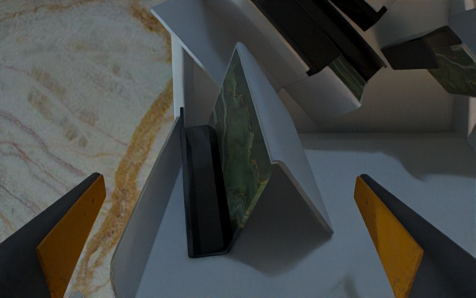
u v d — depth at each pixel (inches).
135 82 12.05
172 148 9.04
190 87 11.26
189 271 6.78
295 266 6.69
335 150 9.84
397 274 3.81
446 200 7.69
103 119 12.39
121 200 12.80
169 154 8.80
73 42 12.08
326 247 7.01
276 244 7.21
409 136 10.42
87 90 12.29
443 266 3.03
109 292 13.55
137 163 12.50
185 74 10.67
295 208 8.06
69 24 11.99
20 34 12.27
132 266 6.32
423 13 10.46
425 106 10.95
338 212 7.82
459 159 8.96
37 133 12.80
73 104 12.44
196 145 9.25
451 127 10.94
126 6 11.67
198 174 8.54
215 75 9.22
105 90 12.22
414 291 3.42
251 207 6.27
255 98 6.80
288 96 11.44
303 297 6.07
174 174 9.12
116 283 5.63
